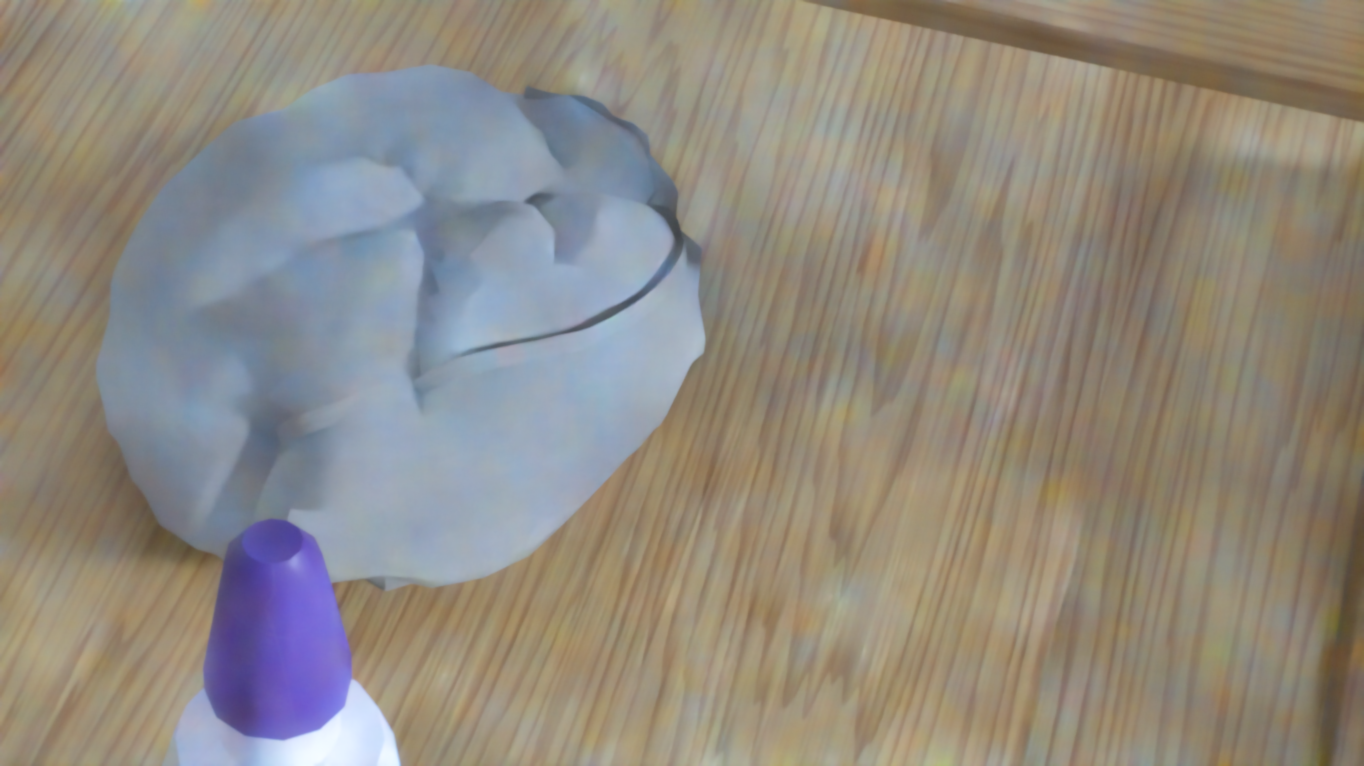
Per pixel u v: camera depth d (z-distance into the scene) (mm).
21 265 534
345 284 483
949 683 483
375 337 475
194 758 403
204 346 483
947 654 487
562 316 487
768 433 518
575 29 587
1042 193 563
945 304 542
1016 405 526
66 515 496
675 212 529
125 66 572
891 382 528
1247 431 525
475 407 474
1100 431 523
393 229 496
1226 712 482
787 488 509
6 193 546
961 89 582
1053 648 489
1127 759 475
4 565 488
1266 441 523
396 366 474
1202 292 548
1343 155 576
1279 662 490
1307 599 499
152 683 473
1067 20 600
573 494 479
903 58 587
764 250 548
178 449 473
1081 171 568
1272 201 565
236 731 397
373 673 477
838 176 563
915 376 529
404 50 580
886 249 550
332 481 466
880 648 487
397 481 468
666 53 584
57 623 480
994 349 535
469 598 489
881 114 576
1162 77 601
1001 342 536
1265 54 595
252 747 397
